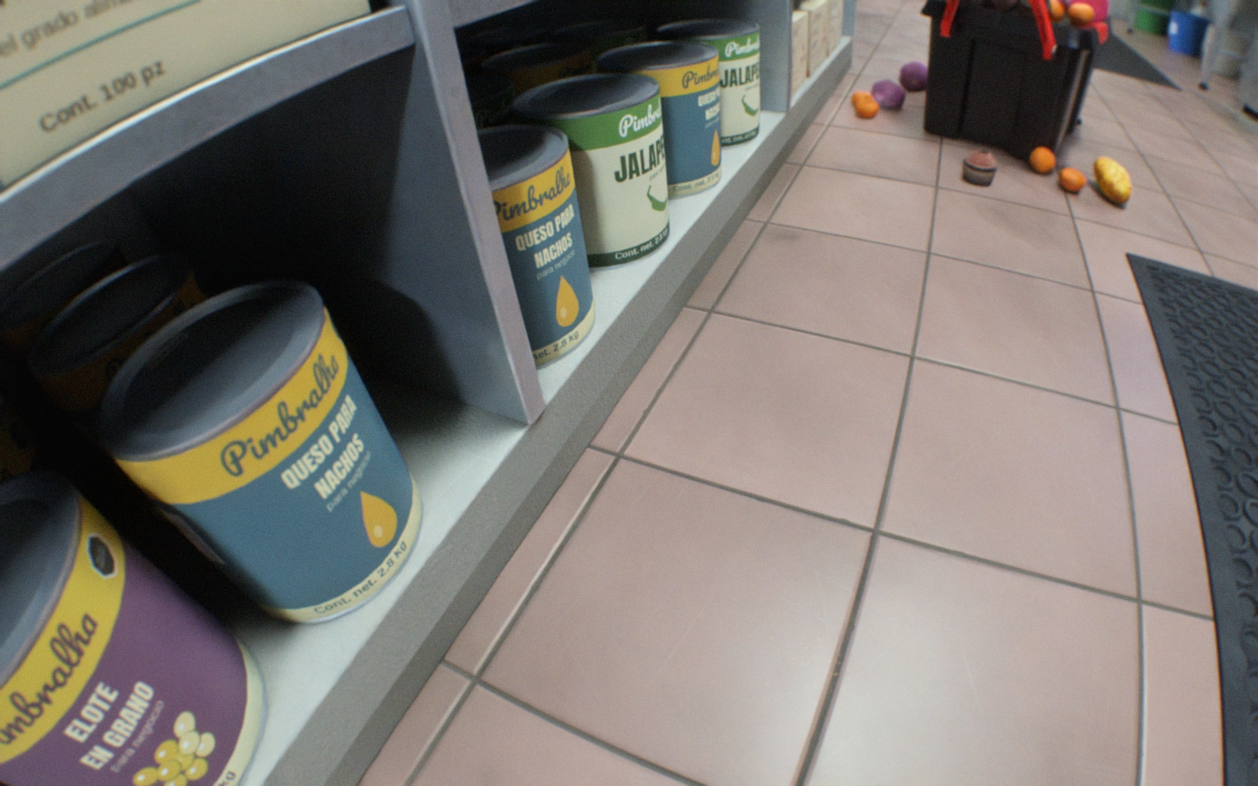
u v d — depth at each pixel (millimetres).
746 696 403
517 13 1076
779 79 965
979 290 736
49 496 229
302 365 287
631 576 487
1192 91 1595
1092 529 460
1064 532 463
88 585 203
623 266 648
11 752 158
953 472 529
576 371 537
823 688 400
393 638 379
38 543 206
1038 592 427
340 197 398
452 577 431
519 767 376
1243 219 867
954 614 427
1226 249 786
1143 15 2537
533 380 468
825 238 856
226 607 371
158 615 248
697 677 417
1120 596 409
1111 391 579
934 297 731
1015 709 363
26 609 179
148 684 225
